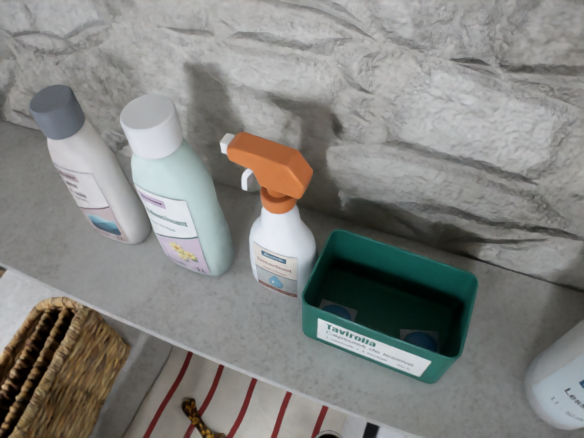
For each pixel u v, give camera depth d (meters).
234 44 0.481
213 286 0.611
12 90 0.739
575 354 0.402
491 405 0.502
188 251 0.564
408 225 0.617
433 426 0.494
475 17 0.355
